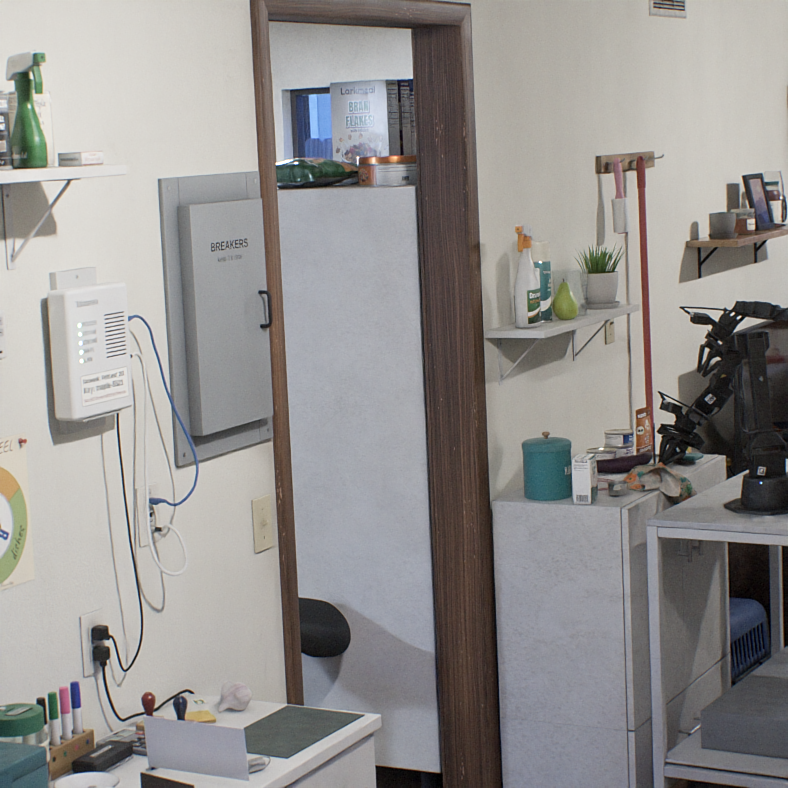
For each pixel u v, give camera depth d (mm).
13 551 3391
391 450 5234
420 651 5277
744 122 7049
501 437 5214
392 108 5581
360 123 5607
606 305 5534
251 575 4097
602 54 5805
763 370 4961
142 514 3730
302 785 3418
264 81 4071
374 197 5153
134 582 3720
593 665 5035
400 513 5247
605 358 5878
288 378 5349
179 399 3822
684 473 5378
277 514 4183
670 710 5254
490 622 5139
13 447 3385
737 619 6048
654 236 6236
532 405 5395
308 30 9618
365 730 3602
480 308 5040
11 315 3376
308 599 5313
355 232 5193
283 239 5297
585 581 5013
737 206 6997
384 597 5306
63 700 3409
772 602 5705
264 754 3444
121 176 3655
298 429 5357
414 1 4672
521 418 5330
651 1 6150
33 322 3431
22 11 3386
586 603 5020
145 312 3734
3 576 3368
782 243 7507
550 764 5131
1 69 3339
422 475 5201
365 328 5219
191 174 3865
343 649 5166
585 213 5711
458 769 5213
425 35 4965
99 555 3619
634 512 4977
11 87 3363
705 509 4982
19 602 3412
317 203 5234
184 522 3868
